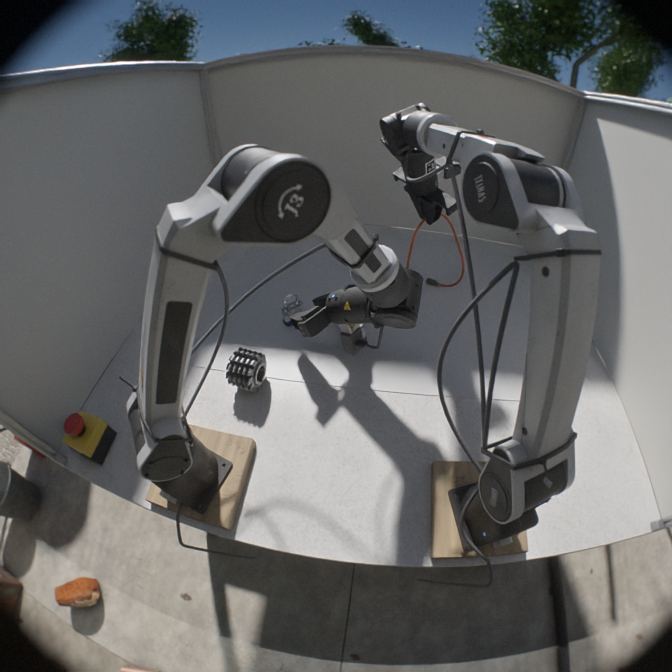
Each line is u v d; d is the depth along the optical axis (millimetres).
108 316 510
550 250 170
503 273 213
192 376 510
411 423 455
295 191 169
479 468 287
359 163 798
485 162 188
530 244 188
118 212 485
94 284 459
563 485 226
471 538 306
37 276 320
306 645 655
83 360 446
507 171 172
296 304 587
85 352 451
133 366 520
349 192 873
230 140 766
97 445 363
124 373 507
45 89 222
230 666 570
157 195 598
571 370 187
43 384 348
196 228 164
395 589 805
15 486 720
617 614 563
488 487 251
